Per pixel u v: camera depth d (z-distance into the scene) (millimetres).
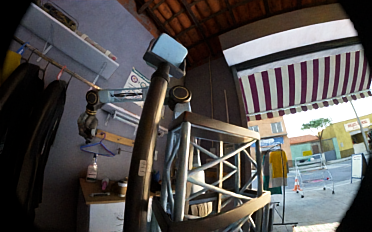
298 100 1768
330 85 1218
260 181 251
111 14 936
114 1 954
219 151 340
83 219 316
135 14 1284
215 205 265
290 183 3012
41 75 409
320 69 1219
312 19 610
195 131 259
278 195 2152
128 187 174
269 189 1696
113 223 374
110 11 920
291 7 890
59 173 442
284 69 1620
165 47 347
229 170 1098
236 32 1286
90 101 421
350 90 950
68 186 465
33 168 170
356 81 785
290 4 865
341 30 430
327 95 1344
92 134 486
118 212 423
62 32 396
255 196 257
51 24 316
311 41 774
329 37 597
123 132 986
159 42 330
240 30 1255
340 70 959
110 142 853
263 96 2113
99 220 326
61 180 438
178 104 490
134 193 167
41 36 352
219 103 1541
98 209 348
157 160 1281
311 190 1708
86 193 389
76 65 652
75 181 520
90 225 281
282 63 1217
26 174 136
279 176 1341
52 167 412
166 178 220
